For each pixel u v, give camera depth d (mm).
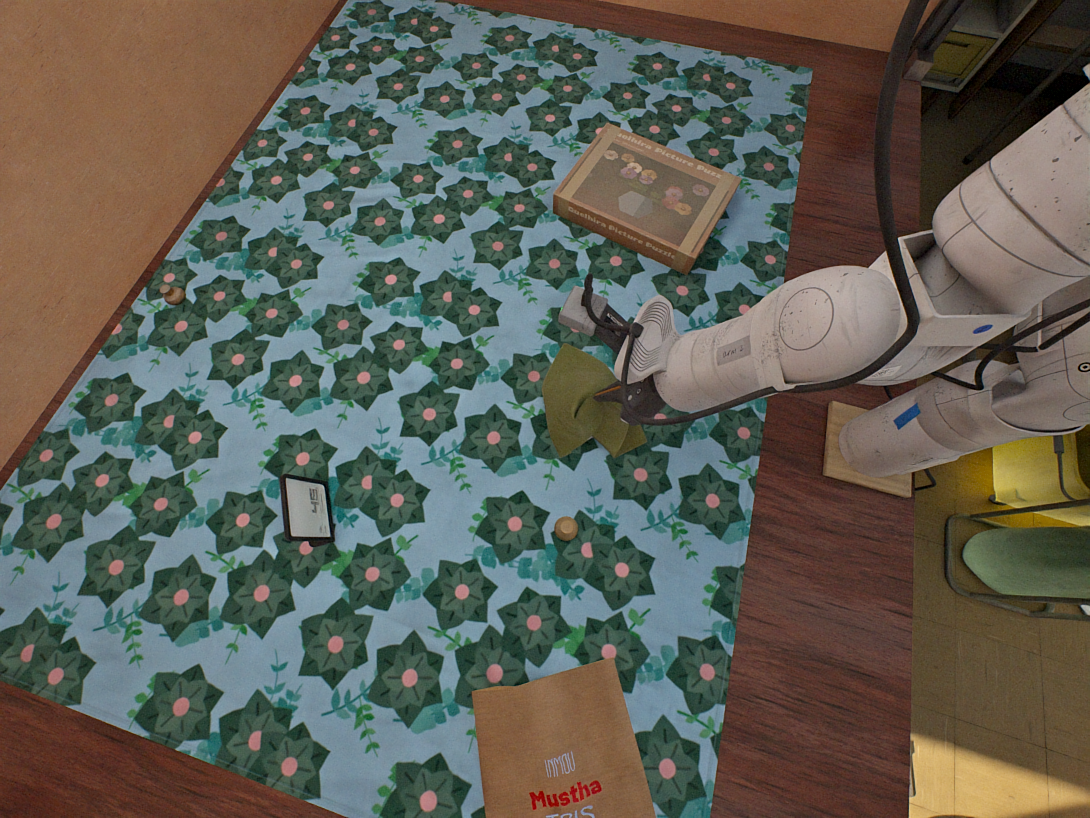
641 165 788
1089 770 1144
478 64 948
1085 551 1033
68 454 662
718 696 552
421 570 604
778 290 294
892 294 244
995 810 1117
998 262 202
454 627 580
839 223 801
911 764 1150
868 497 635
